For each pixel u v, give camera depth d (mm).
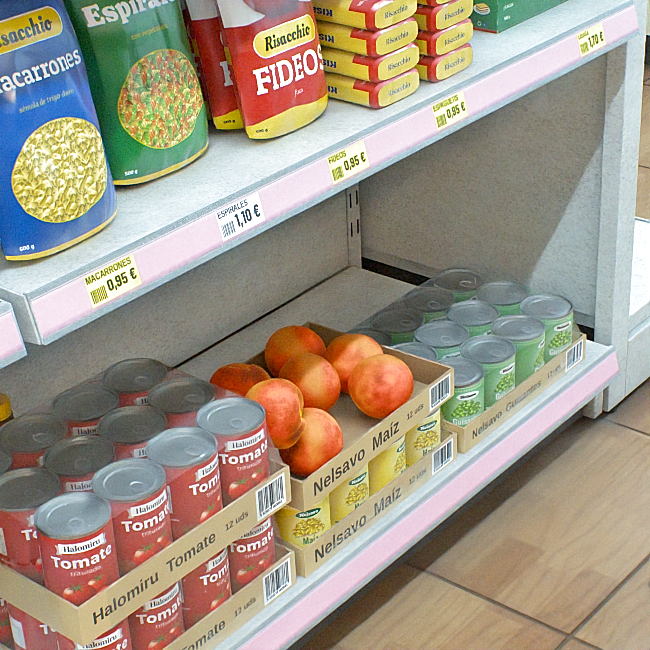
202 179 1407
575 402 2027
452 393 1825
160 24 1368
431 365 1829
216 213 1350
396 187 2331
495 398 1926
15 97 1201
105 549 1397
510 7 1773
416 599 1844
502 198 2202
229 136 1505
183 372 2091
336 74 1577
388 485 1753
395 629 1796
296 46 1474
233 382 1747
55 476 1458
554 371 2010
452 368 1811
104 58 1331
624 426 2177
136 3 1348
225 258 2127
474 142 2195
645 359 2240
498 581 1868
